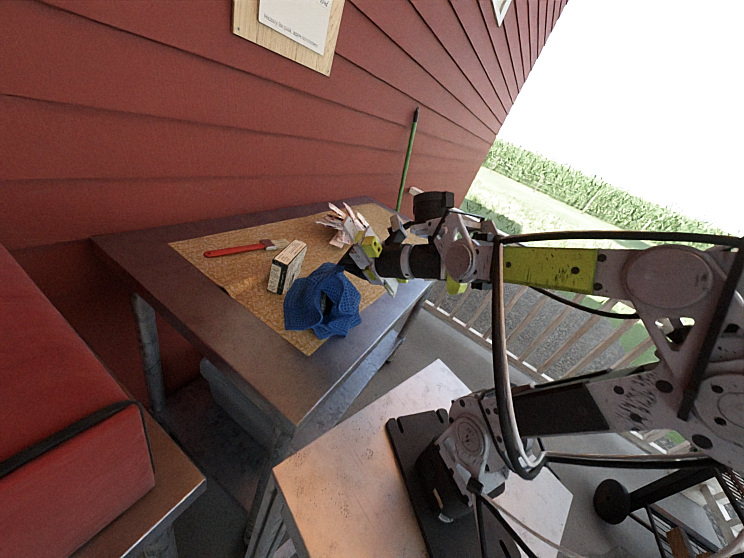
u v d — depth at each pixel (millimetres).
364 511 347
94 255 578
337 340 551
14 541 219
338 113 960
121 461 270
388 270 449
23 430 215
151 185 599
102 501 279
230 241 694
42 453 213
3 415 218
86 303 613
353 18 804
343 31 795
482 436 306
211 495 941
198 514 894
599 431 222
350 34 822
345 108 978
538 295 3549
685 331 194
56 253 526
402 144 1483
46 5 379
